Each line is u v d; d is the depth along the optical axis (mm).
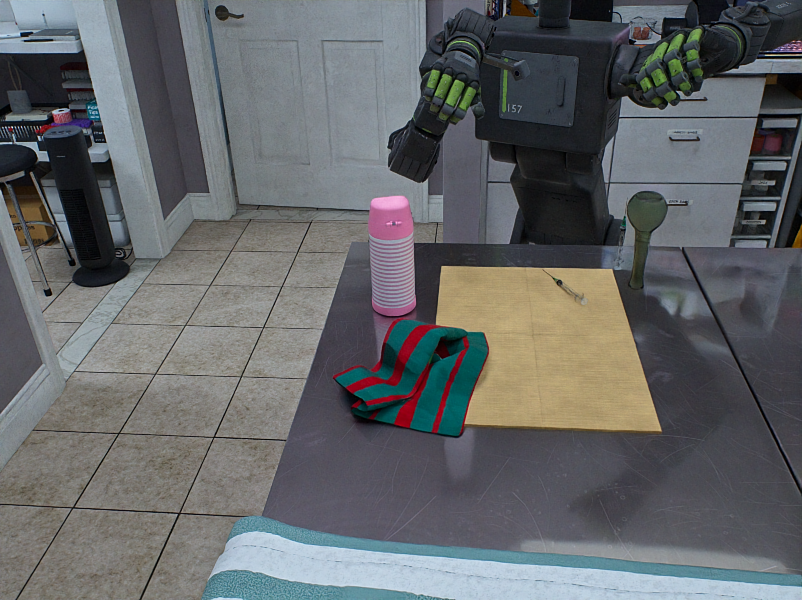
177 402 2477
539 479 874
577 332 1126
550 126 1556
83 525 2033
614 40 1441
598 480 870
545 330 1133
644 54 1445
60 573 1898
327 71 3408
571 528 810
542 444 925
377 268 1150
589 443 923
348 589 702
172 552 1945
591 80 1471
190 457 2249
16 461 2258
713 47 921
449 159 2519
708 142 2673
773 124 2712
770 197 2888
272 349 2724
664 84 886
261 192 3783
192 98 3399
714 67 960
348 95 3438
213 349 2736
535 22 1570
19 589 1860
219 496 2109
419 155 1419
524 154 1663
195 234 3570
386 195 3666
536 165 1681
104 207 3196
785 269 1277
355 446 932
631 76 929
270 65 3430
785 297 1200
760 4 1027
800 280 1244
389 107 3430
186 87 3375
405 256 1138
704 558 771
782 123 2708
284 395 2491
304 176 3692
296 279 3164
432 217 3584
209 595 697
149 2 3186
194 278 3199
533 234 2046
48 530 2021
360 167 3614
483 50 1204
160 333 2838
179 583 1861
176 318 2927
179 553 1941
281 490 872
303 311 2943
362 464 904
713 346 1091
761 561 766
